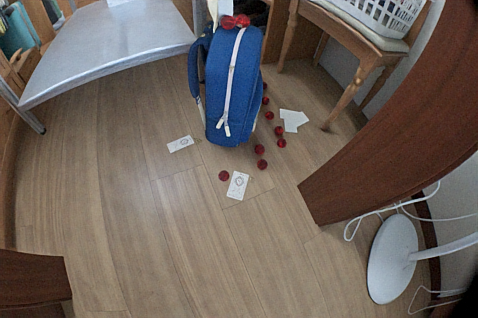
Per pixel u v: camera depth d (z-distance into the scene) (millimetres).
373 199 259
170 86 812
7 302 111
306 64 906
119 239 483
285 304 363
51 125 727
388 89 534
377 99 614
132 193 563
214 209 535
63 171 600
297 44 826
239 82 394
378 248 376
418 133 147
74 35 773
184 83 819
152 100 770
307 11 505
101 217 517
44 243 442
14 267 206
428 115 123
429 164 129
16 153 639
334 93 787
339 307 317
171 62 911
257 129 680
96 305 354
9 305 112
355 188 310
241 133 558
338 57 764
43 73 597
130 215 525
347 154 320
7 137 550
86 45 671
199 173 597
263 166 570
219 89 425
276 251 457
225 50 379
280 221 505
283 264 434
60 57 649
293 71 866
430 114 119
